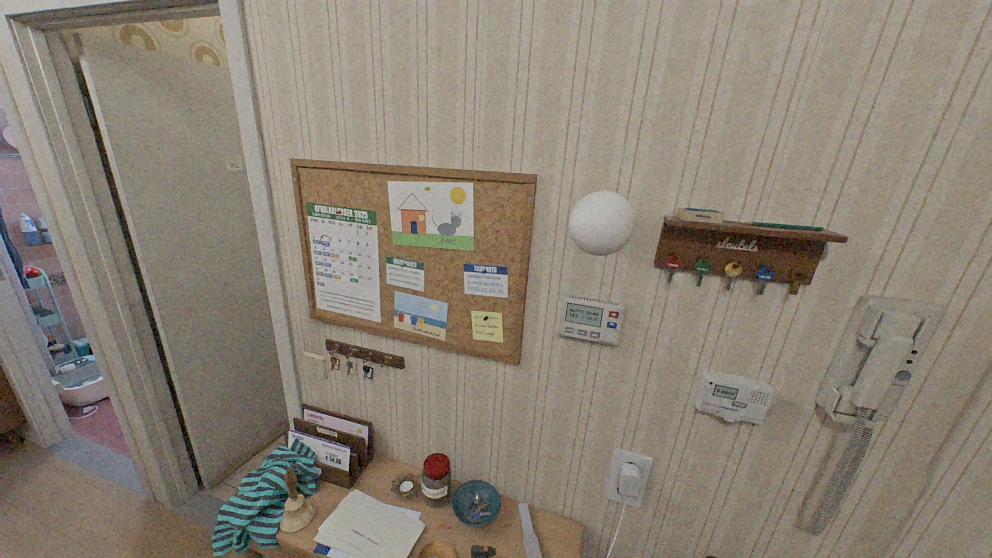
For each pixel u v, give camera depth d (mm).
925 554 613
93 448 2002
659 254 656
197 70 1451
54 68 1125
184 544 1552
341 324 963
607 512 889
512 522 899
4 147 2323
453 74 689
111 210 1316
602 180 661
